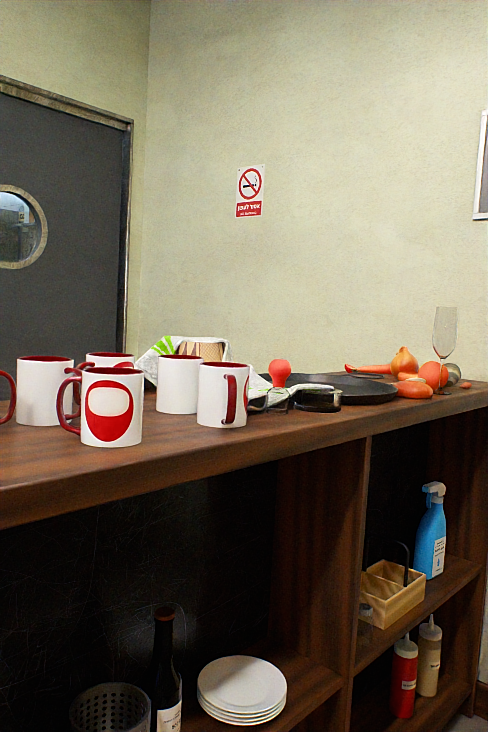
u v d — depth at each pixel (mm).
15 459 685
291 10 2262
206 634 1198
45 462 679
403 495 1816
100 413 757
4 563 851
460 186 1854
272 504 1318
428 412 1318
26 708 903
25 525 870
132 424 774
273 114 2338
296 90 2260
